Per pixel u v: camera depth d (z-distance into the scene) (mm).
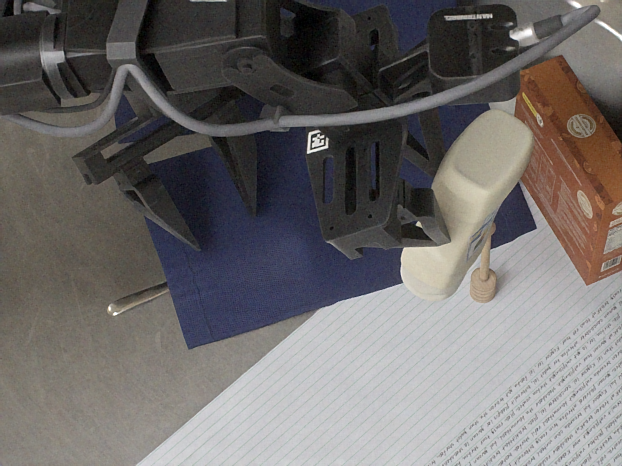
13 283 1243
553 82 1159
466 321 1208
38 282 1242
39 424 1182
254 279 1229
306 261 1227
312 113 821
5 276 1246
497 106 1304
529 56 766
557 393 1175
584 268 1205
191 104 1105
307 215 1242
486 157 911
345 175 858
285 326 1213
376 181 863
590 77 1275
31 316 1227
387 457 1156
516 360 1189
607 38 794
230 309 1220
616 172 1118
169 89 813
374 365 1193
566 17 793
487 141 918
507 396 1175
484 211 908
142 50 782
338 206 850
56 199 1279
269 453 1162
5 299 1236
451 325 1206
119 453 1168
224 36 774
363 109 840
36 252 1256
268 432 1170
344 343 1203
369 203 839
